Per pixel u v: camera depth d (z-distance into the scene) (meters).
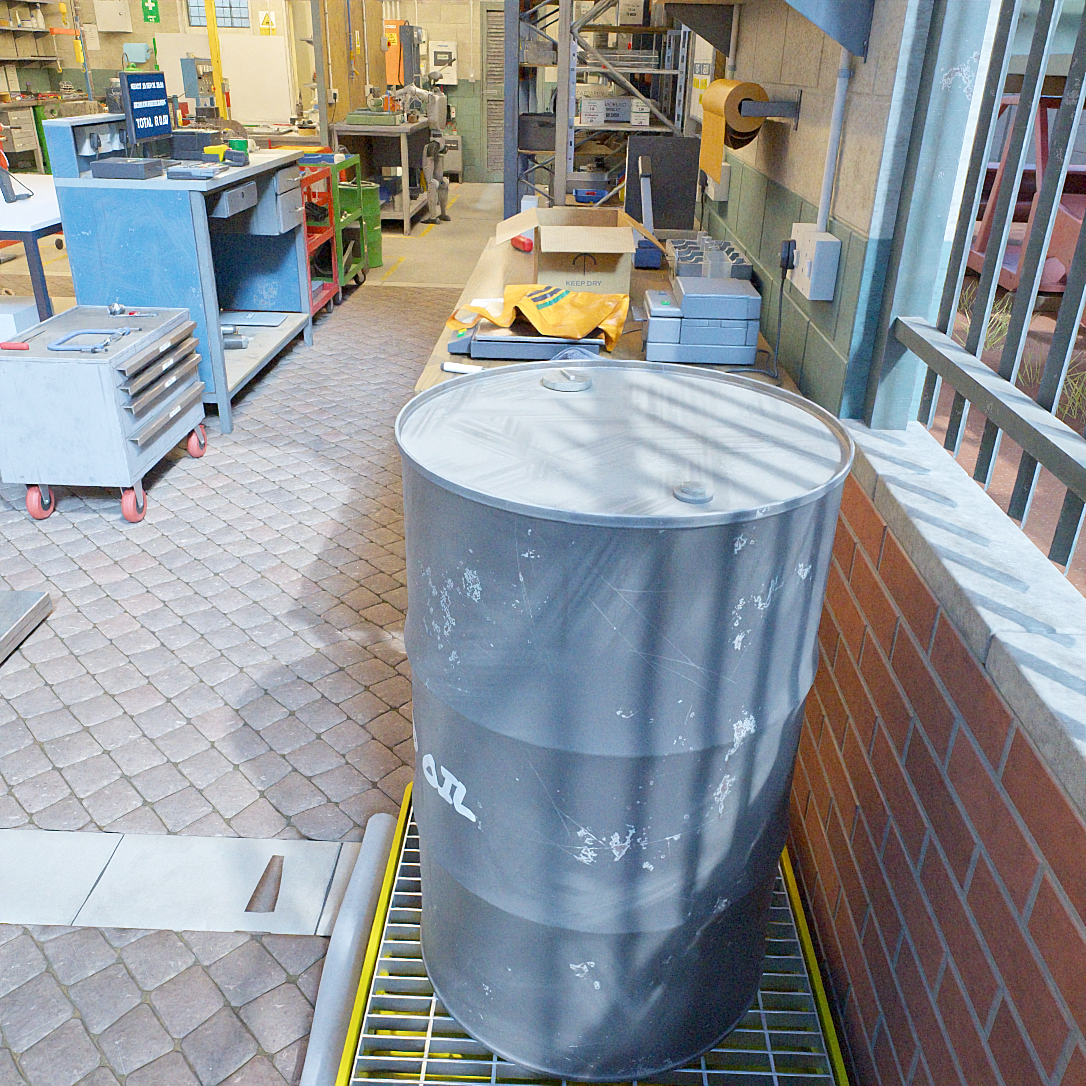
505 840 1.215
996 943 1.021
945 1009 1.146
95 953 1.725
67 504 3.412
